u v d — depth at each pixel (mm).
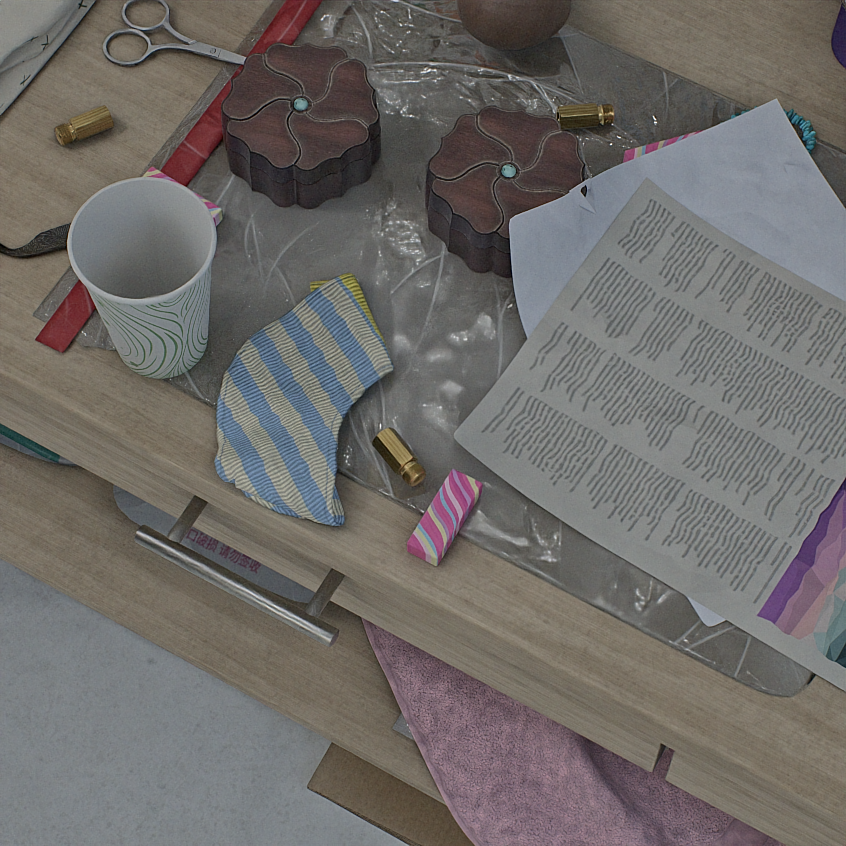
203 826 1900
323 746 1937
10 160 1324
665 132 1341
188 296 1169
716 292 1284
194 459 1229
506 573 1198
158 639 1768
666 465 1228
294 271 1289
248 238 1299
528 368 1256
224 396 1243
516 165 1277
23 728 1940
